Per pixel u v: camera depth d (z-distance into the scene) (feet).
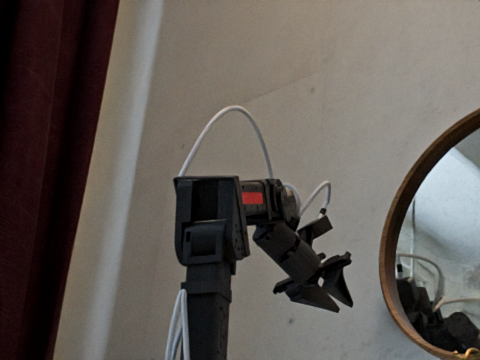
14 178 7.857
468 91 7.293
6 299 7.536
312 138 7.947
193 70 9.090
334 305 6.824
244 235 5.673
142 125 9.162
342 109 7.899
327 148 7.816
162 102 9.142
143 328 8.100
